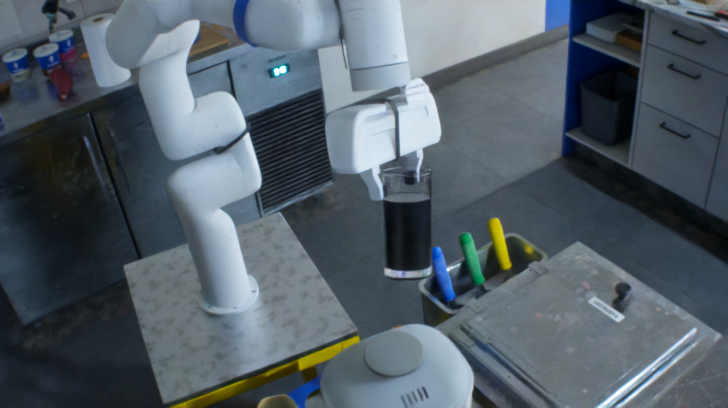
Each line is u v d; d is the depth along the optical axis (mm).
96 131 2372
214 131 1199
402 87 926
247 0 858
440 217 3037
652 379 1135
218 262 1302
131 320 2682
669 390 461
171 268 1500
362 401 774
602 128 3092
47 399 2369
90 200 2457
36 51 2442
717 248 2683
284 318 1345
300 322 1332
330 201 3213
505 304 1282
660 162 2810
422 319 2550
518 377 1146
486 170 3299
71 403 2348
